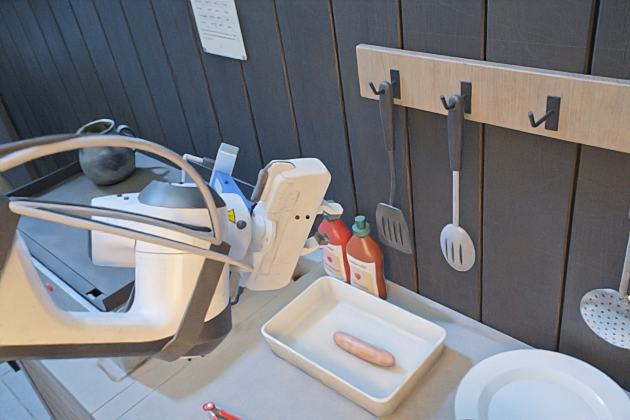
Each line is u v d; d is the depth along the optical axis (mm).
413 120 1014
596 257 897
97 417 1096
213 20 1269
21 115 2573
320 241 825
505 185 946
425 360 1021
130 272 1199
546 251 955
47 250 1315
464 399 965
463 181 1003
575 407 943
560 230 917
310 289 1221
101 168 1474
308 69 1136
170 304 584
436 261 1152
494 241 1021
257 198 729
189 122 1568
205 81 1415
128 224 609
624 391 979
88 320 524
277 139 1325
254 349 1175
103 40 1681
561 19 760
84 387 1163
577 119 788
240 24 1216
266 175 712
